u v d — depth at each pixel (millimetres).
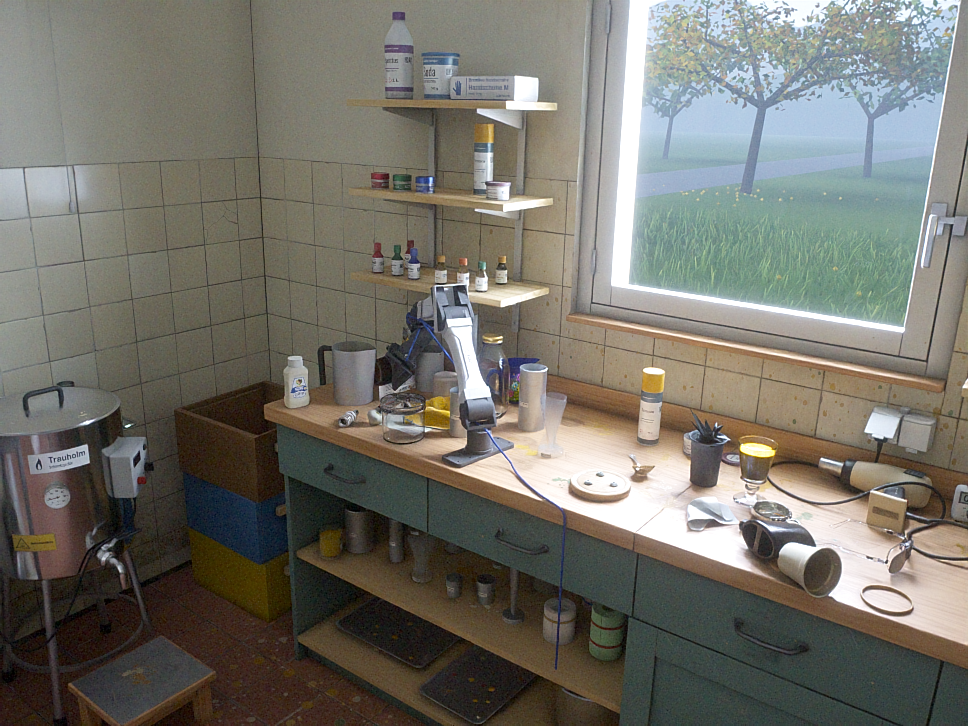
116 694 2255
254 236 3165
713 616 1672
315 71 2828
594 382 2427
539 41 2283
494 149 2456
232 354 3191
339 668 2612
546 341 2498
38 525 2207
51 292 2577
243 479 2743
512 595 2219
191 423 2844
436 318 2154
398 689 2411
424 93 2337
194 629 2825
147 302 2854
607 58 2206
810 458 2061
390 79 2396
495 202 2193
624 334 2330
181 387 3034
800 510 1822
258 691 2533
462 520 2045
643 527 1733
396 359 2411
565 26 2225
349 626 2697
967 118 1740
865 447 1996
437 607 2291
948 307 1844
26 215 2470
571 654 2103
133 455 2323
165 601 2980
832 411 2025
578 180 2314
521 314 2531
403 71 2387
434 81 2298
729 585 1634
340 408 2378
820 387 2029
